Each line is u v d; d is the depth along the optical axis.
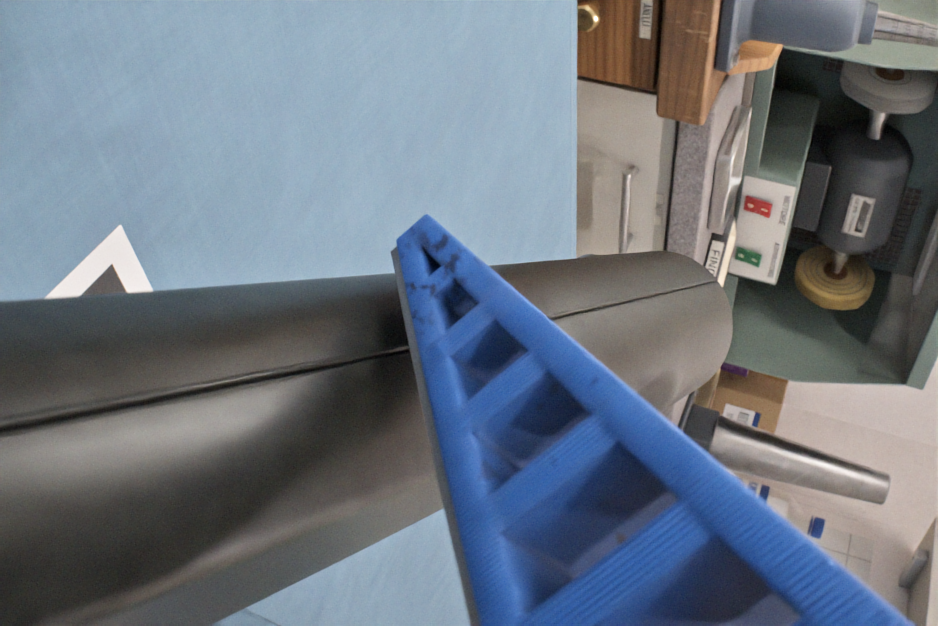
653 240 0.951
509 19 0.498
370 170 0.385
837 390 1.778
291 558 0.062
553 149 0.636
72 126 0.220
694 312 0.165
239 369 0.055
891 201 1.124
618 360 0.117
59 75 0.212
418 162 0.430
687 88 0.730
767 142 1.113
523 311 0.058
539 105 0.584
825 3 0.687
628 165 0.900
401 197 0.421
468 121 0.477
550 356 0.053
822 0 0.688
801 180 1.158
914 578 1.487
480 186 0.516
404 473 0.066
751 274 1.165
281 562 0.060
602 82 0.852
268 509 0.051
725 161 0.888
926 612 1.345
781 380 1.612
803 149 1.101
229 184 0.292
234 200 0.297
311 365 0.061
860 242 1.165
